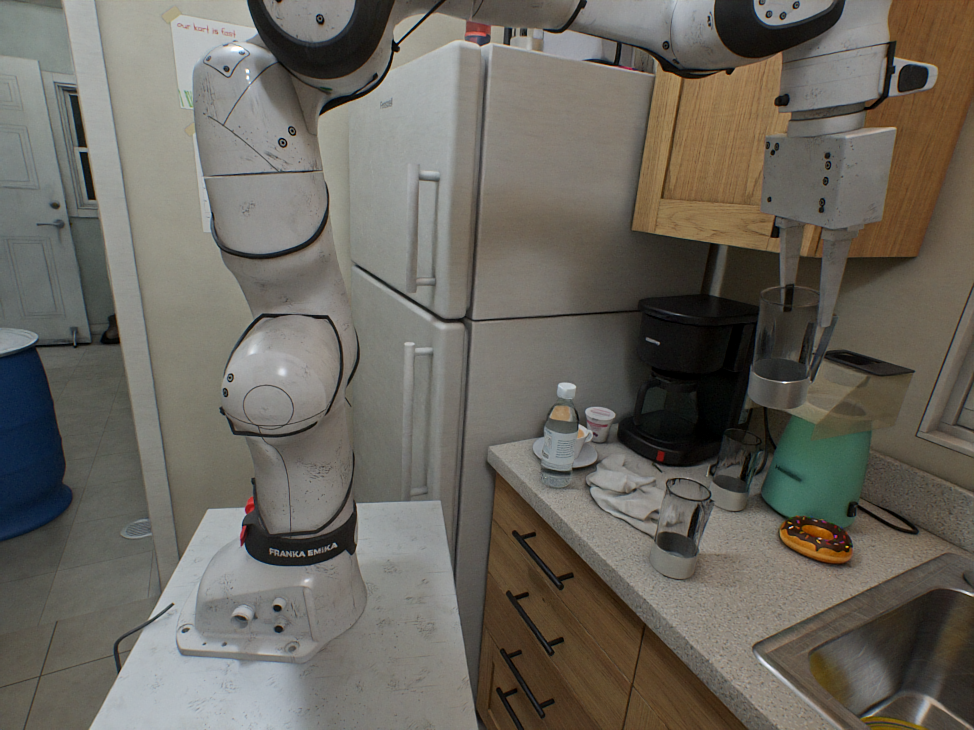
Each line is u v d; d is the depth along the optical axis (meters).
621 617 0.863
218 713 0.548
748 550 0.894
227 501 1.827
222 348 1.659
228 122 0.456
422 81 1.032
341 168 1.644
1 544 2.098
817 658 0.714
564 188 1.081
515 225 1.058
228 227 0.489
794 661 0.682
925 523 0.984
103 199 1.397
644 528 0.918
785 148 0.586
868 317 1.052
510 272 1.088
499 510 1.218
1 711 1.481
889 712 0.852
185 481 1.742
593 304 1.214
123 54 1.333
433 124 1.004
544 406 1.248
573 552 0.967
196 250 1.541
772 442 1.199
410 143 1.119
